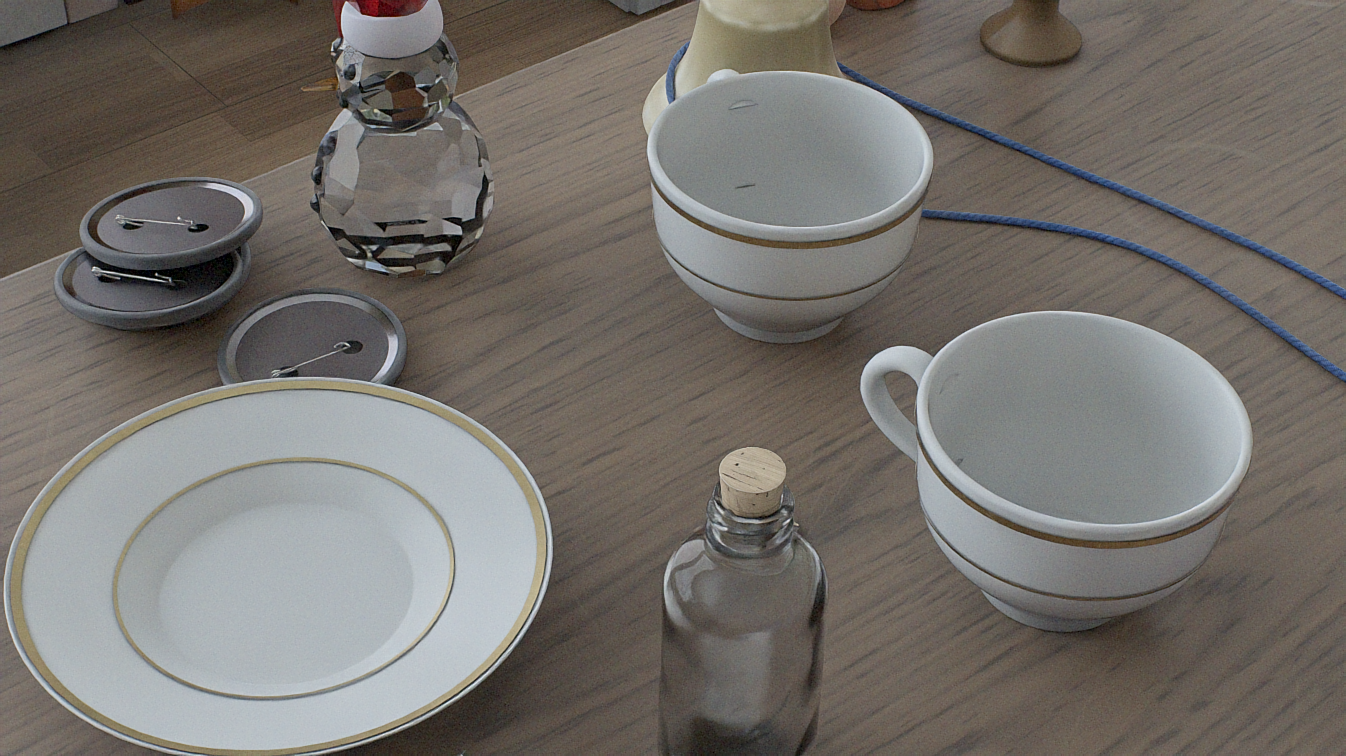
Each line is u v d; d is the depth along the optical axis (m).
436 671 0.546
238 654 0.564
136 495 0.596
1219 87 0.799
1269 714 0.563
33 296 0.686
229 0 2.289
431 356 0.667
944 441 0.595
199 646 0.565
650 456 0.634
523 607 0.559
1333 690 0.570
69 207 1.994
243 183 0.737
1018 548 0.541
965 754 0.550
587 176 0.745
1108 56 0.814
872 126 0.683
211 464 0.607
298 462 0.611
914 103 0.781
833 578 0.597
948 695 0.565
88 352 0.665
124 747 0.545
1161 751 0.552
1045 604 0.552
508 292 0.693
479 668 0.542
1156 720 0.560
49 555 0.573
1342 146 0.771
